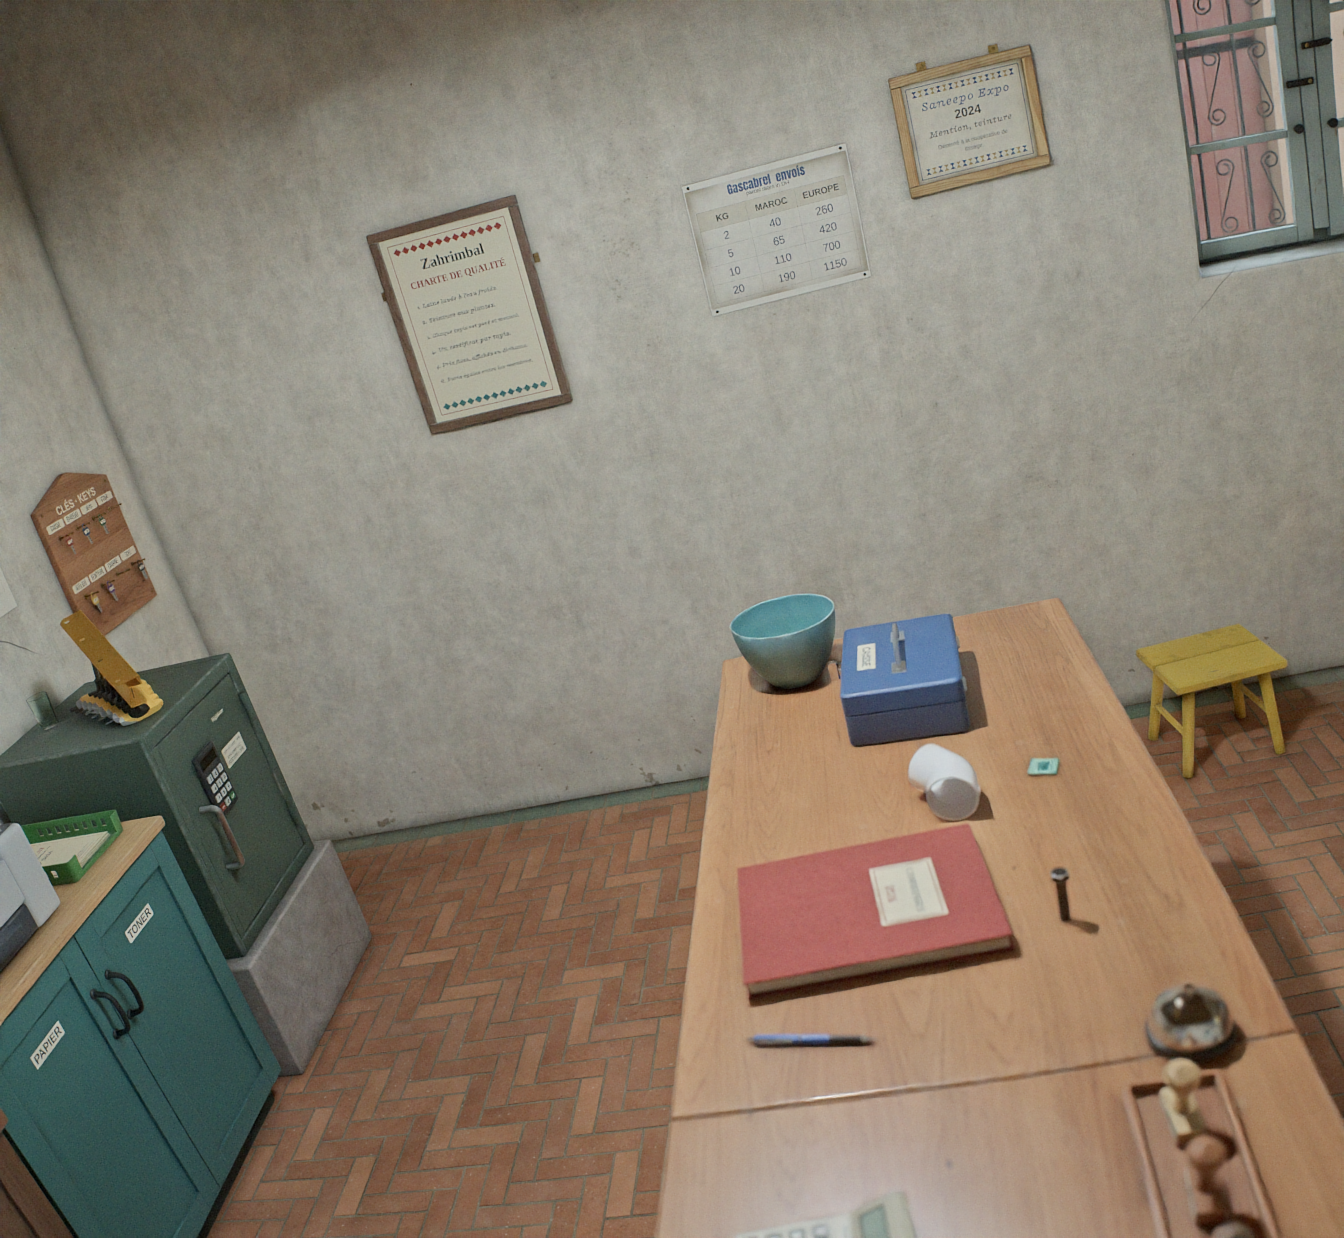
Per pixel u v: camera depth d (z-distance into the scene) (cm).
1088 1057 109.5
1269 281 290.3
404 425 326.0
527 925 314.6
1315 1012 219.2
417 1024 287.0
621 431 321.3
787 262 299.0
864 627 191.2
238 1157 253.1
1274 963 234.3
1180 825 138.1
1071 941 124.8
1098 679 174.9
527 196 298.2
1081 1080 107.1
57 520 298.7
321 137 296.0
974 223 291.5
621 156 292.3
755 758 178.4
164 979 235.7
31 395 299.2
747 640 191.2
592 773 367.9
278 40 286.5
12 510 285.0
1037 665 183.7
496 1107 253.9
